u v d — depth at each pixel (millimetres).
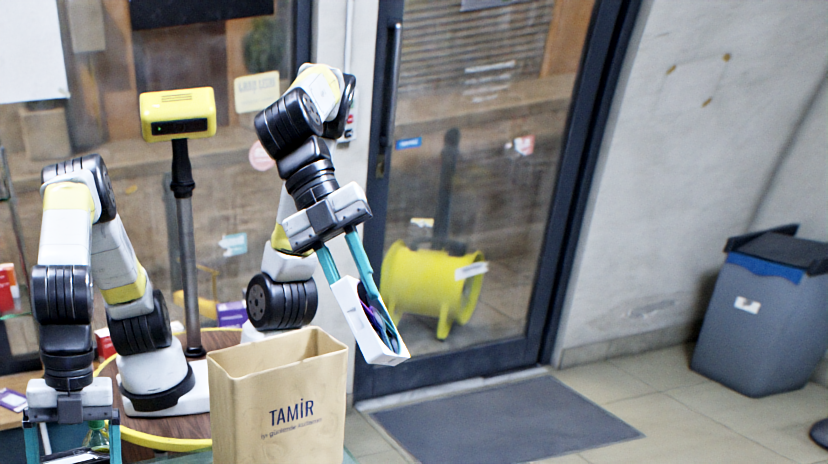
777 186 3256
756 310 3087
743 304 3130
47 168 1209
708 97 3003
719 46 2910
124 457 1949
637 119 2970
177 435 1590
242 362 1300
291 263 1539
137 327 1545
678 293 3470
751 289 3089
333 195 1051
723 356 3257
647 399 3252
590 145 3037
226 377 1205
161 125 1533
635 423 3110
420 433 3168
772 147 3194
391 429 3211
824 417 3045
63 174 1187
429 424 3222
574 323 3409
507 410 3264
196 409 1645
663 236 3285
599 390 3343
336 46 2545
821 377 3223
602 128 3006
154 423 1638
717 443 2955
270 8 2458
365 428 3237
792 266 3195
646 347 3579
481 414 3253
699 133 3072
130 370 1614
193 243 1749
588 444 3010
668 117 3000
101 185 1188
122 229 1353
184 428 1611
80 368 987
